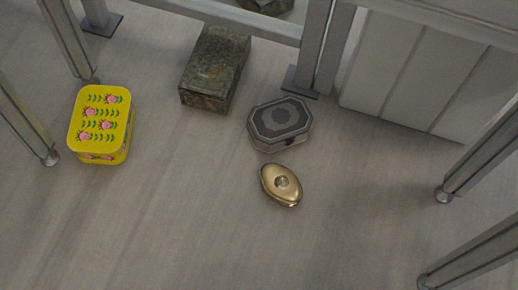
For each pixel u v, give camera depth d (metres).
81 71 1.208
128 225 1.145
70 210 1.156
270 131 1.188
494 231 0.777
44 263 1.100
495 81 1.014
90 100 1.198
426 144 1.258
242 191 1.190
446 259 0.962
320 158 1.233
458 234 1.158
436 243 1.148
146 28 1.387
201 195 1.182
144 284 1.089
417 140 1.262
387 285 1.103
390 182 1.211
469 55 0.975
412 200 1.192
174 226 1.148
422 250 1.140
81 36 1.134
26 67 1.322
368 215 1.173
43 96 1.285
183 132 1.252
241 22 1.158
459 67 1.015
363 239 1.148
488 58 0.964
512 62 0.950
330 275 1.110
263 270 1.111
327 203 1.183
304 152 1.238
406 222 1.168
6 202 1.158
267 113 1.205
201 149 1.233
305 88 1.305
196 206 1.170
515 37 0.379
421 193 1.200
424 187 1.207
